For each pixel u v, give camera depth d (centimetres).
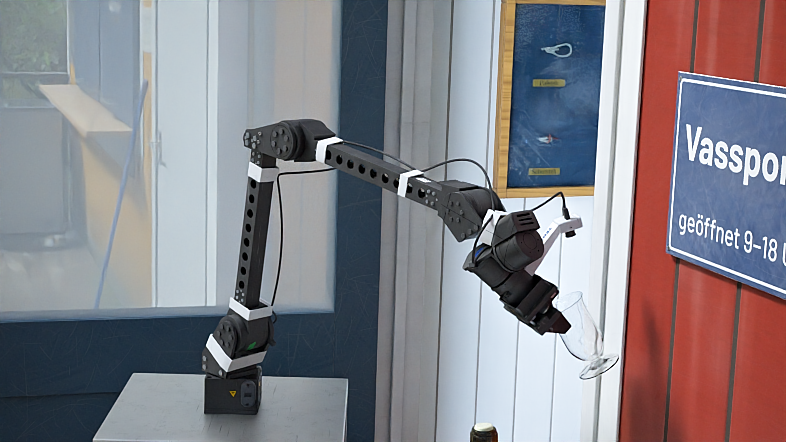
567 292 359.5
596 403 213.1
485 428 147.8
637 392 203.0
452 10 334.1
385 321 319.5
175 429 234.9
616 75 203.7
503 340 355.7
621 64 203.2
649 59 196.8
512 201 349.1
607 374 210.3
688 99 185.6
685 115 186.5
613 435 209.1
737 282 177.6
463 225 197.6
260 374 248.1
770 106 168.0
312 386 261.4
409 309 321.1
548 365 361.7
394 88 309.6
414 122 312.8
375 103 304.3
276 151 224.9
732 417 179.5
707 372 184.8
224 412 243.6
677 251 189.5
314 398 254.2
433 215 342.3
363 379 315.8
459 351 351.9
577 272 359.5
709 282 183.6
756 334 173.8
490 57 339.8
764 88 169.1
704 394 185.7
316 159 221.4
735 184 175.6
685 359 190.0
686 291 189.2
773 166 167.8
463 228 197.7
